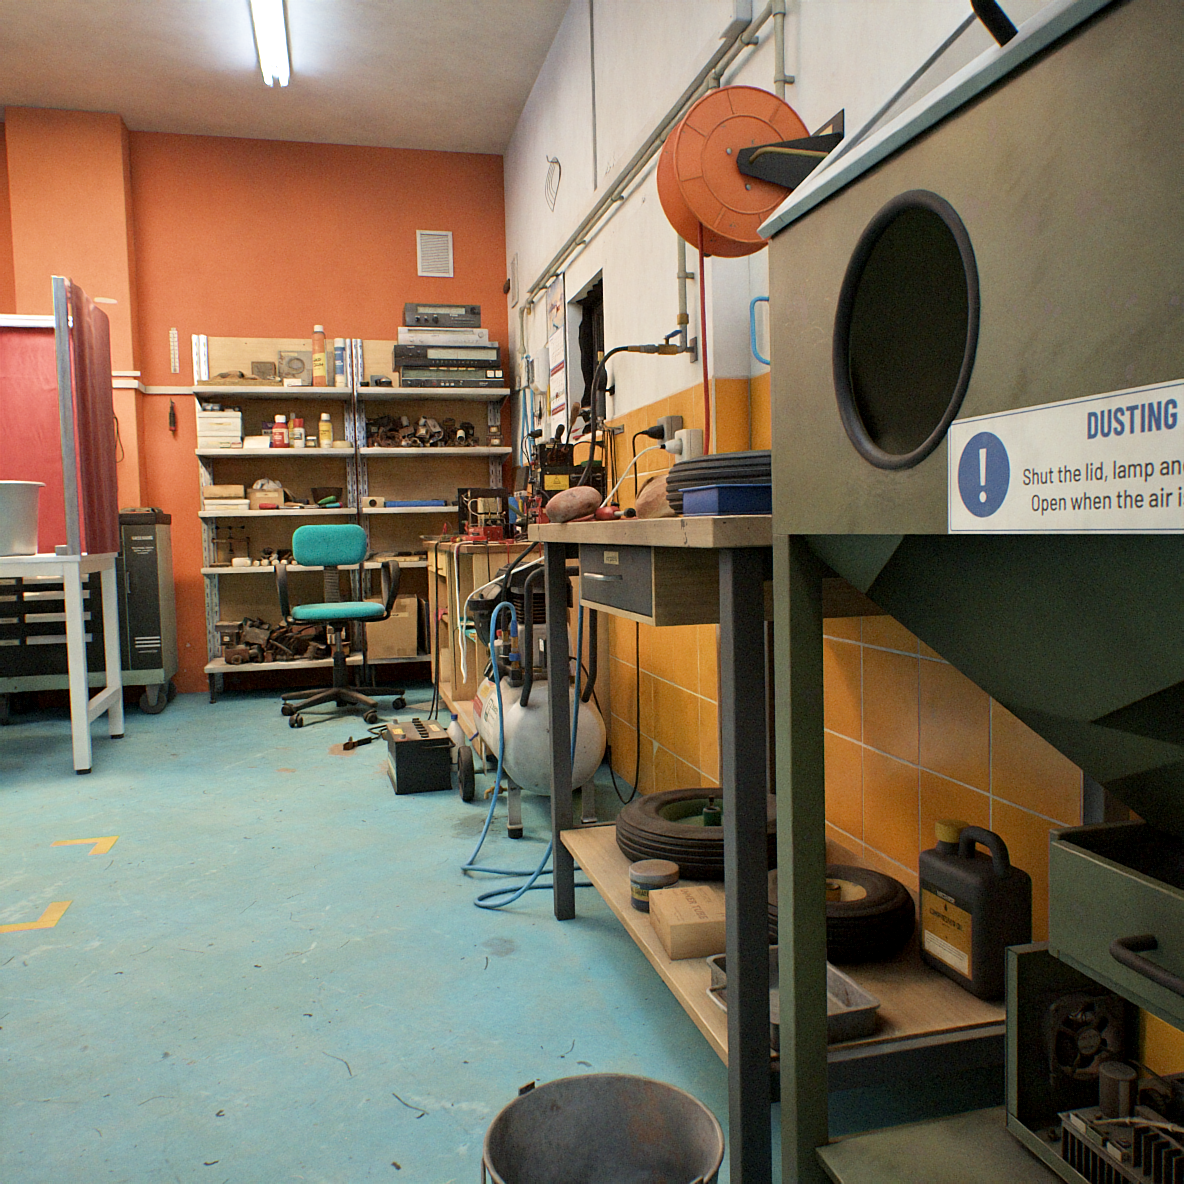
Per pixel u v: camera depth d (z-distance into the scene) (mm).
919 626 854
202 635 5593
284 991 1903
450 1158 1384
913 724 1855
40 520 4292
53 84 4810
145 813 3158
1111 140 534
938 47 932
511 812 2812
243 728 4512
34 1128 1479
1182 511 498
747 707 1168
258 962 2035
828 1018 1258
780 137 2032
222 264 5518
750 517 1135
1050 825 1504
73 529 3649
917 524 726
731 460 1396
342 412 5685
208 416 5194
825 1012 972
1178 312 496
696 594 1472
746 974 1185
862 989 1325
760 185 2027
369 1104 1519
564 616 2177
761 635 1167
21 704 5018
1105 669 658
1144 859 753
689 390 2650
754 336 2036
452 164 5789
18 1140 1450
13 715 4998
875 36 1903
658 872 1724
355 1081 1584
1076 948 718
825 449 858
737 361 2517
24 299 5095
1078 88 556
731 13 2427
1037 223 592
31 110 5059
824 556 925
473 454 5718
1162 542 531
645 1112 1150
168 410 5490
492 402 5871
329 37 4421
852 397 826
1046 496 593
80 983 1959
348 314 5693
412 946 2094
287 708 4785
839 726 2132
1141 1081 1098
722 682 1195
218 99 5021
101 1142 1441
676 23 2952
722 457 1407
